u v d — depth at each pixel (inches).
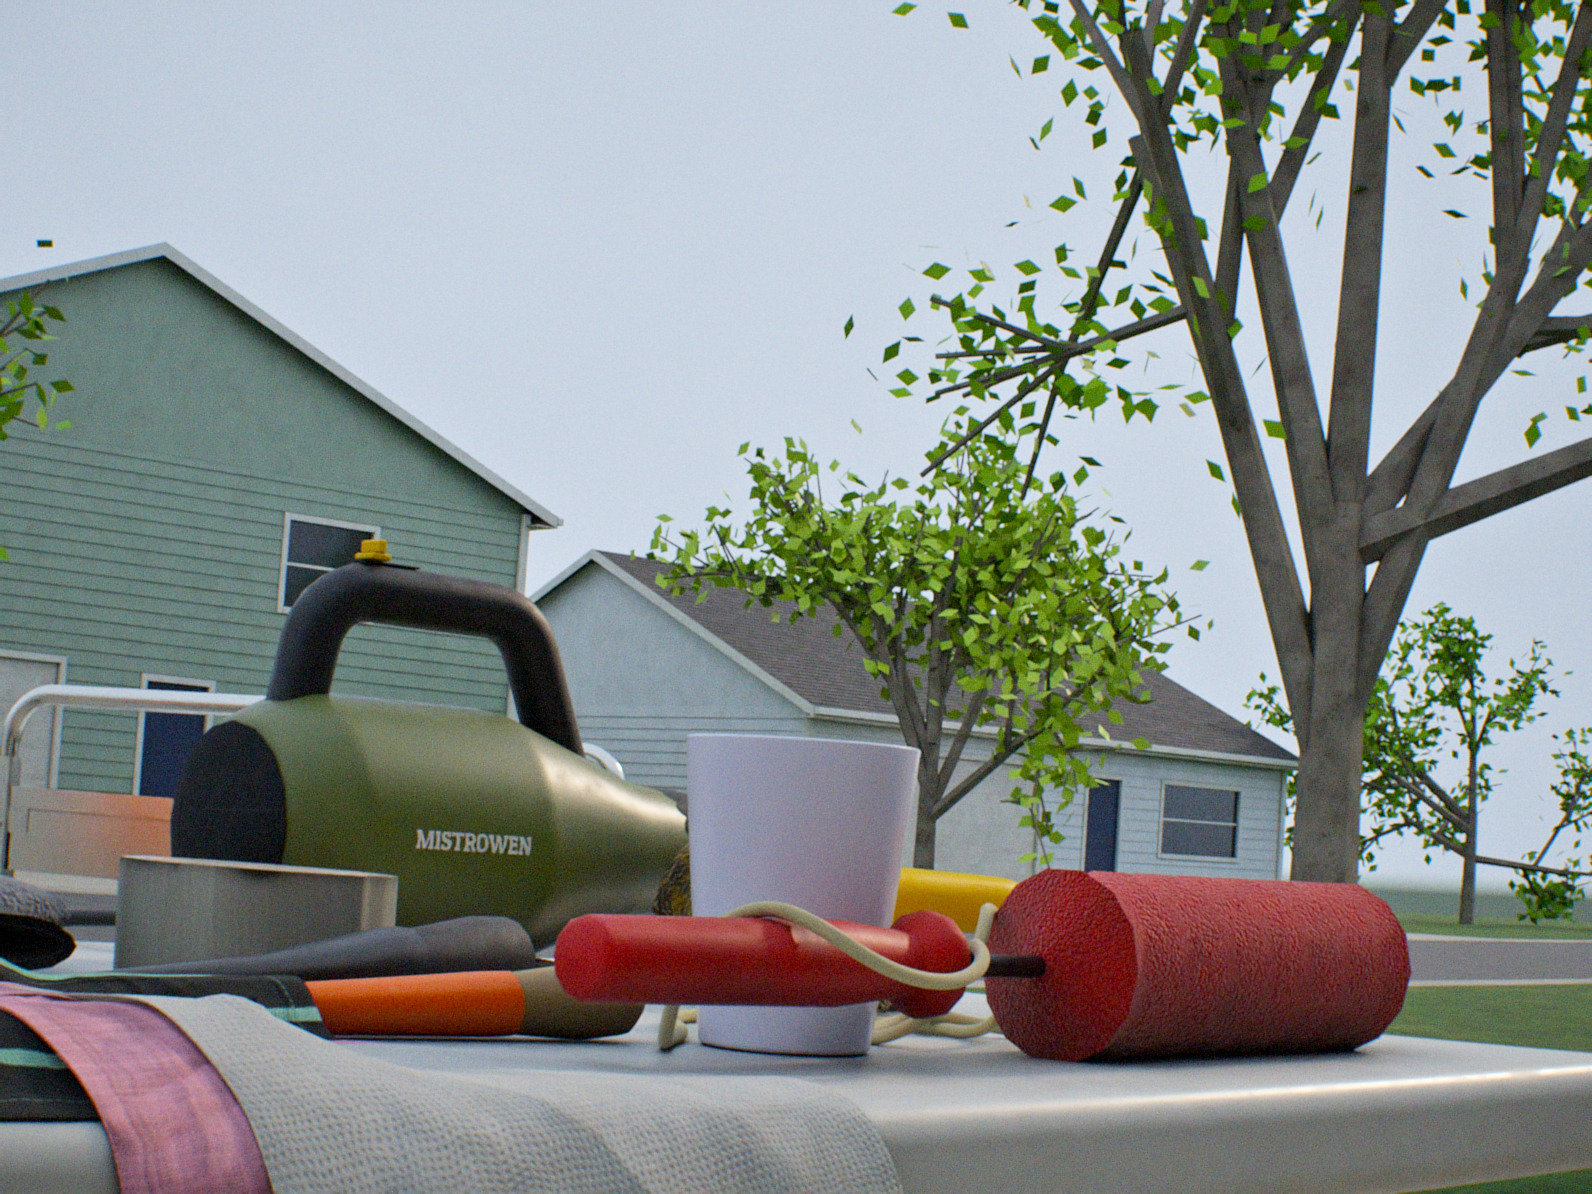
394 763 40.98
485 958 34.33
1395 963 38.67
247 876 34.44
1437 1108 34.91
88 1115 21.05
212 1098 22.01
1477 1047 41.08
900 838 33.51
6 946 34.27
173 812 41.99
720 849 33.01
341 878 35.05
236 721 41.04
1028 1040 34.79
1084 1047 34.15
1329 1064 36.04
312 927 34.69
